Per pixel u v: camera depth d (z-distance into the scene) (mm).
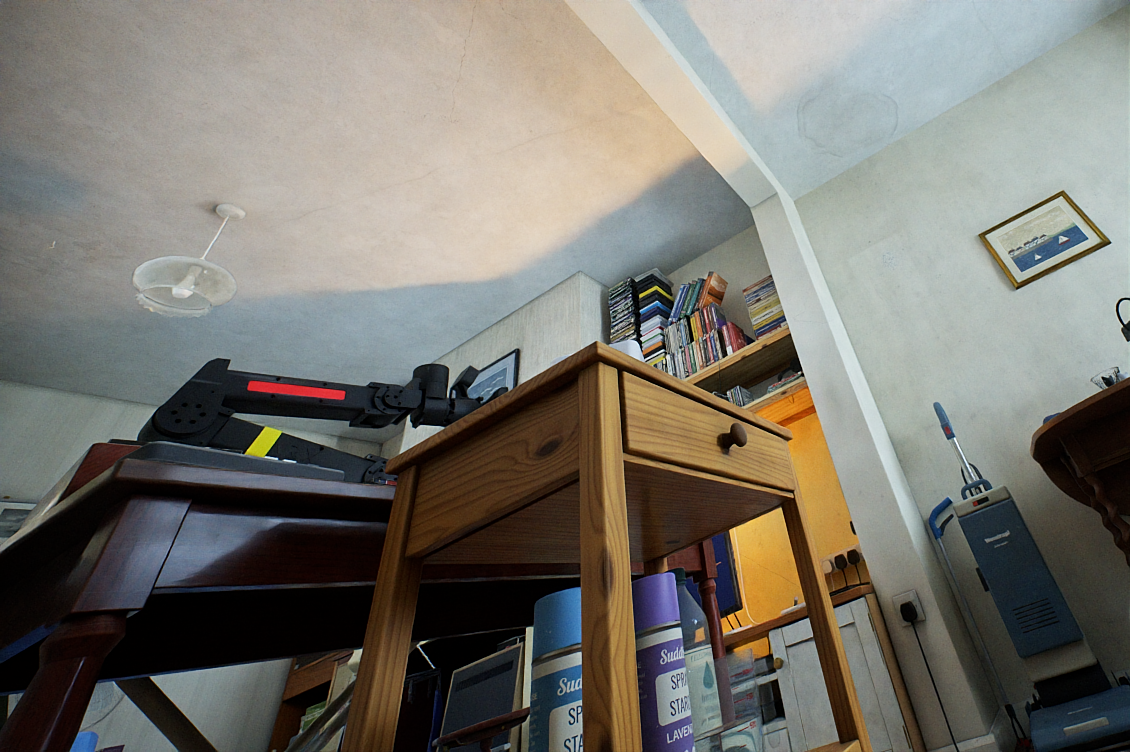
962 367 2299
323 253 2629
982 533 1716
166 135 2013
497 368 3130
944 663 1564
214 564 496
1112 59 2690
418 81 2115
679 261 3447
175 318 2688
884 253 2782
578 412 503
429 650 2522
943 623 1612
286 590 757
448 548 534
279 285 2707
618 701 351
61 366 2724
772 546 2317
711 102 2415
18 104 1809
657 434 534
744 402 2408
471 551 562
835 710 633
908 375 2397
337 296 2872
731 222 3291
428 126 2271
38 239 2185
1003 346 2259
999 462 2053
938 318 2461
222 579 496
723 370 2598
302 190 2339
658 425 544
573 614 448
